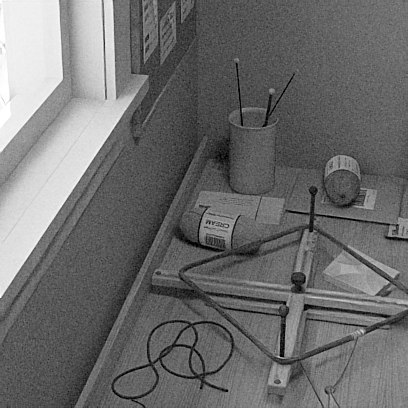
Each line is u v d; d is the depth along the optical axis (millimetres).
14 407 1666
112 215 2148
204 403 2025
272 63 2838
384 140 2852
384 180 2846
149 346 2188
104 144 1859
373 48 2757
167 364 2134
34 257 1545
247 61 2852
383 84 2790
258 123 2812
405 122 2818
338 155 2743
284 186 2817
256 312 2296
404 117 2813
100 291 2108
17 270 1484
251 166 2735
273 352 2168
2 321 1529
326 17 2752
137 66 2186
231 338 2204
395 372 2108
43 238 1577
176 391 2058
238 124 2802
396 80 2777
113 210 2152
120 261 2244
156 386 2072
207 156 2944
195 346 2187
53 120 1946
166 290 2374
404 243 2552
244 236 2462
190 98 2831
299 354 2162
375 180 2846
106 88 2019
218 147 2975
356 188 2641
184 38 2635
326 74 2815
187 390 2060
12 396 1652
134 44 2167
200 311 2300
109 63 1996
